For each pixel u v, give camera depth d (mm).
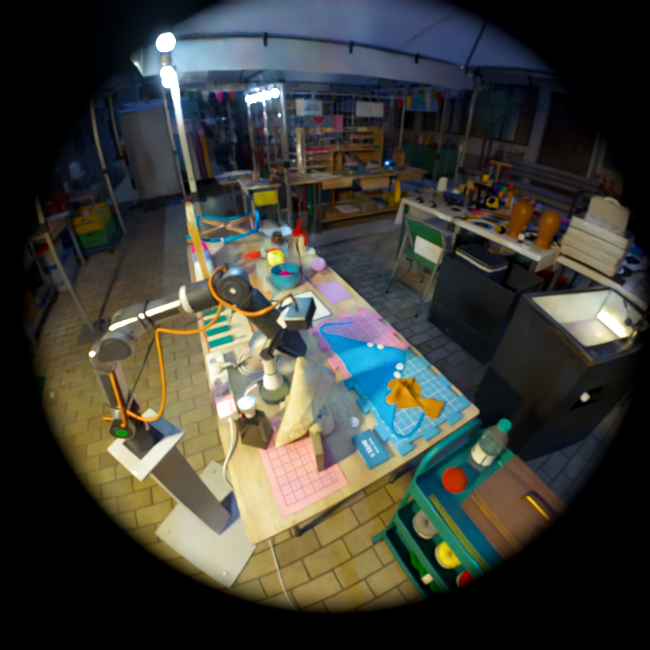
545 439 1217
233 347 1067
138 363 1927
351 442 764
